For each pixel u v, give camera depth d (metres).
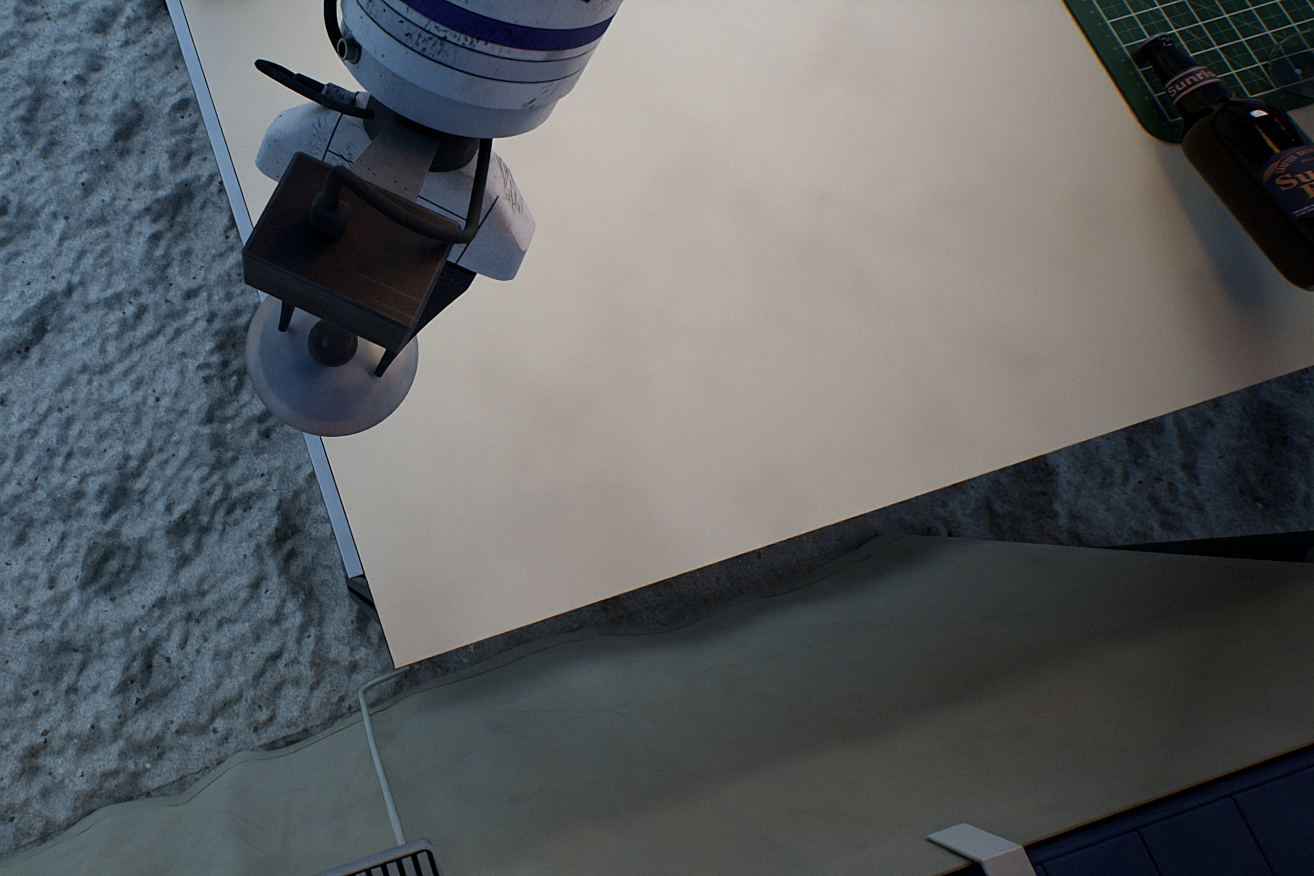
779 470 0.638
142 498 1.501
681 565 0.620
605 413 0.649
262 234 0.294
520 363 0.659
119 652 1.436
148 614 1.451
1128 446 1.521
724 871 0.666
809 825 0.694
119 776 1.387
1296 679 0.692
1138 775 0.627
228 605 1.455
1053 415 0.648
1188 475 1.507
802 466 0.638
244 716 1.410
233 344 1.571
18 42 1.733
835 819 0.691
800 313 0.669
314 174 0.301
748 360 0.659
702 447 0.642
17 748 1.398
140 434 1.529
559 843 0.789
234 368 1.560
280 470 1.513
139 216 1.636
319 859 0.925
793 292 0.673
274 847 0.991
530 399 0.652
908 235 0.685
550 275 0.677
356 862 0.710
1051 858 0.581
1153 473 1.508
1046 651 0.863
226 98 0.717
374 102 0.356
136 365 1.562
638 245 0.683
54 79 1.712
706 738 0.919
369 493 0.634
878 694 0.918
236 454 1.520
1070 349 0.661
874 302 0.671
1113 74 0.719
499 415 0.649
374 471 0.638
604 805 0.831
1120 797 0.607
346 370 0.503
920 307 0.670
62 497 1.501
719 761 0.856
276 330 0.512
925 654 0.963
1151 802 0.604
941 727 0.800
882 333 0.664
